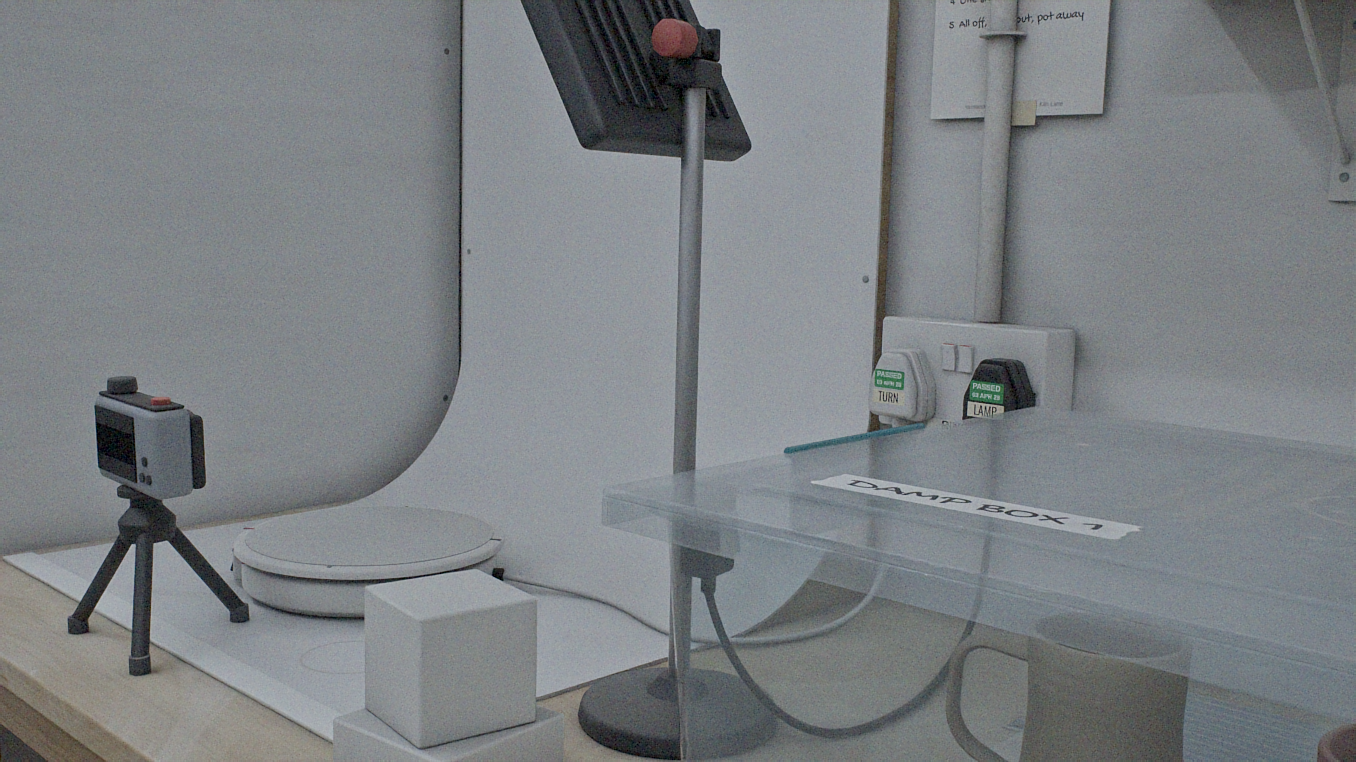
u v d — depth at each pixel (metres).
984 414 0.972
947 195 1.072
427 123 1.483
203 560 0.993
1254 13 0.895
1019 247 1.031
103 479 1.266
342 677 0.907
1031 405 0.970
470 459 1.424
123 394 0.965
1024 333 0.977
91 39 1.215
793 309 1.162
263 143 1.346
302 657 0.944
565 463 1.336
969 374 1.012
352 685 0.893
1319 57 0.799
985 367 0.970
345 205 1.420
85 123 1.220
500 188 1.434
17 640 0.973
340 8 1.391
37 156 1.193
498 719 0.713
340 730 0.723
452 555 1.057
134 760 0.792
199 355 1.322
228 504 1.361
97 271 1.242
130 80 1.245
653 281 1.281
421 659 0.681
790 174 1.153
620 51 0.789
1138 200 0.961
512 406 1.427
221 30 1.302
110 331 1.256
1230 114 0.911
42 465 1.225
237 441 1.360
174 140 1.280
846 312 1.122
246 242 1.344
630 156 1.290
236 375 1.352
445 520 1.172
